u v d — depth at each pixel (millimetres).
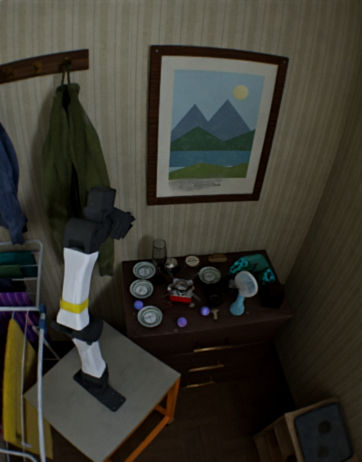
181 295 1268
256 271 1430
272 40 862
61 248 1147
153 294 1327
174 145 1087
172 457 1436
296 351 1671
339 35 844
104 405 936
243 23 812
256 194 1289
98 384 920
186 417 1638
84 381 917
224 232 1440
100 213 681
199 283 1386
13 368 925
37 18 679
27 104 878
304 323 1591
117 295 1628
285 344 1815
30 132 950
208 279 1395
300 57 911
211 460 1429
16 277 1208
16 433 770
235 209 1356
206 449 1484
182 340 1275
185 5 750
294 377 1677
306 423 1116
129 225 895
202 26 809
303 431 1087
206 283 1389
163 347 1294
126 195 1213
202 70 908
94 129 971
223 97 985
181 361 1428
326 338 1369
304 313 1593
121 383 1006
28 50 748
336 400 1193
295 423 1103
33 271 1275
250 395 1757
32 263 1239
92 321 735
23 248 1297
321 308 1425
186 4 748
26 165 1033
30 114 906
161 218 1322
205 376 1633
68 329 713
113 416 909
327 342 1358
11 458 1236
